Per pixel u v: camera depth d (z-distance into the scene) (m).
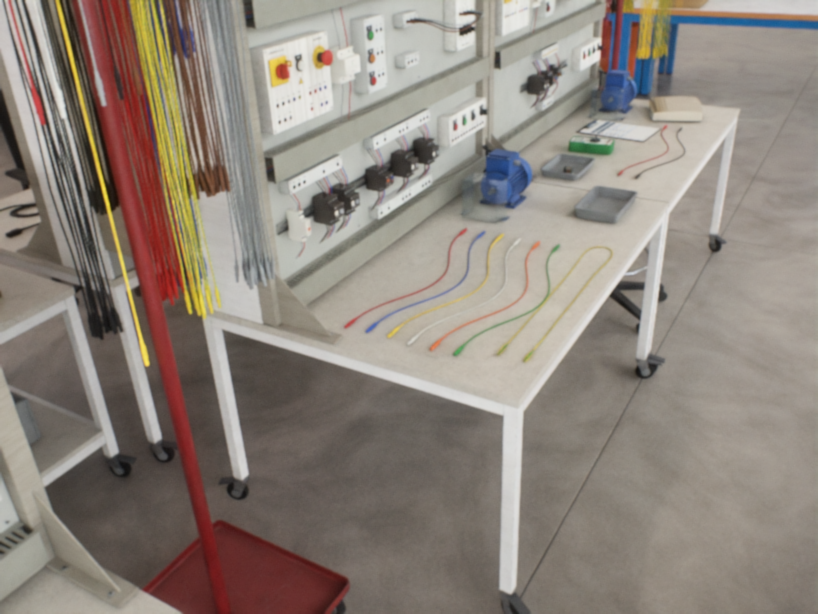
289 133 2.011
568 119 3.709
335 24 2.015
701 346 3.293
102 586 1.338
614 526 2.420
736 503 2.483
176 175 1.497
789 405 2.913
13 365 3.406
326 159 2.138
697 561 2.285
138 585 2.300
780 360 3.175
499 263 2.385
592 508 2.492
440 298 2.206
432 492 2.589
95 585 1.340
